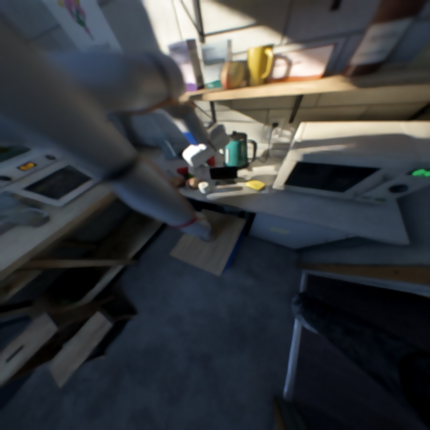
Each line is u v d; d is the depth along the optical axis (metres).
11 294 0.625
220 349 0.883
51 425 0.778
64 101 0.094
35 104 0.082
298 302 0.967
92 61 0.143
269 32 0.406
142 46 0.541
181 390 0.796
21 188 0.622
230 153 0.688
